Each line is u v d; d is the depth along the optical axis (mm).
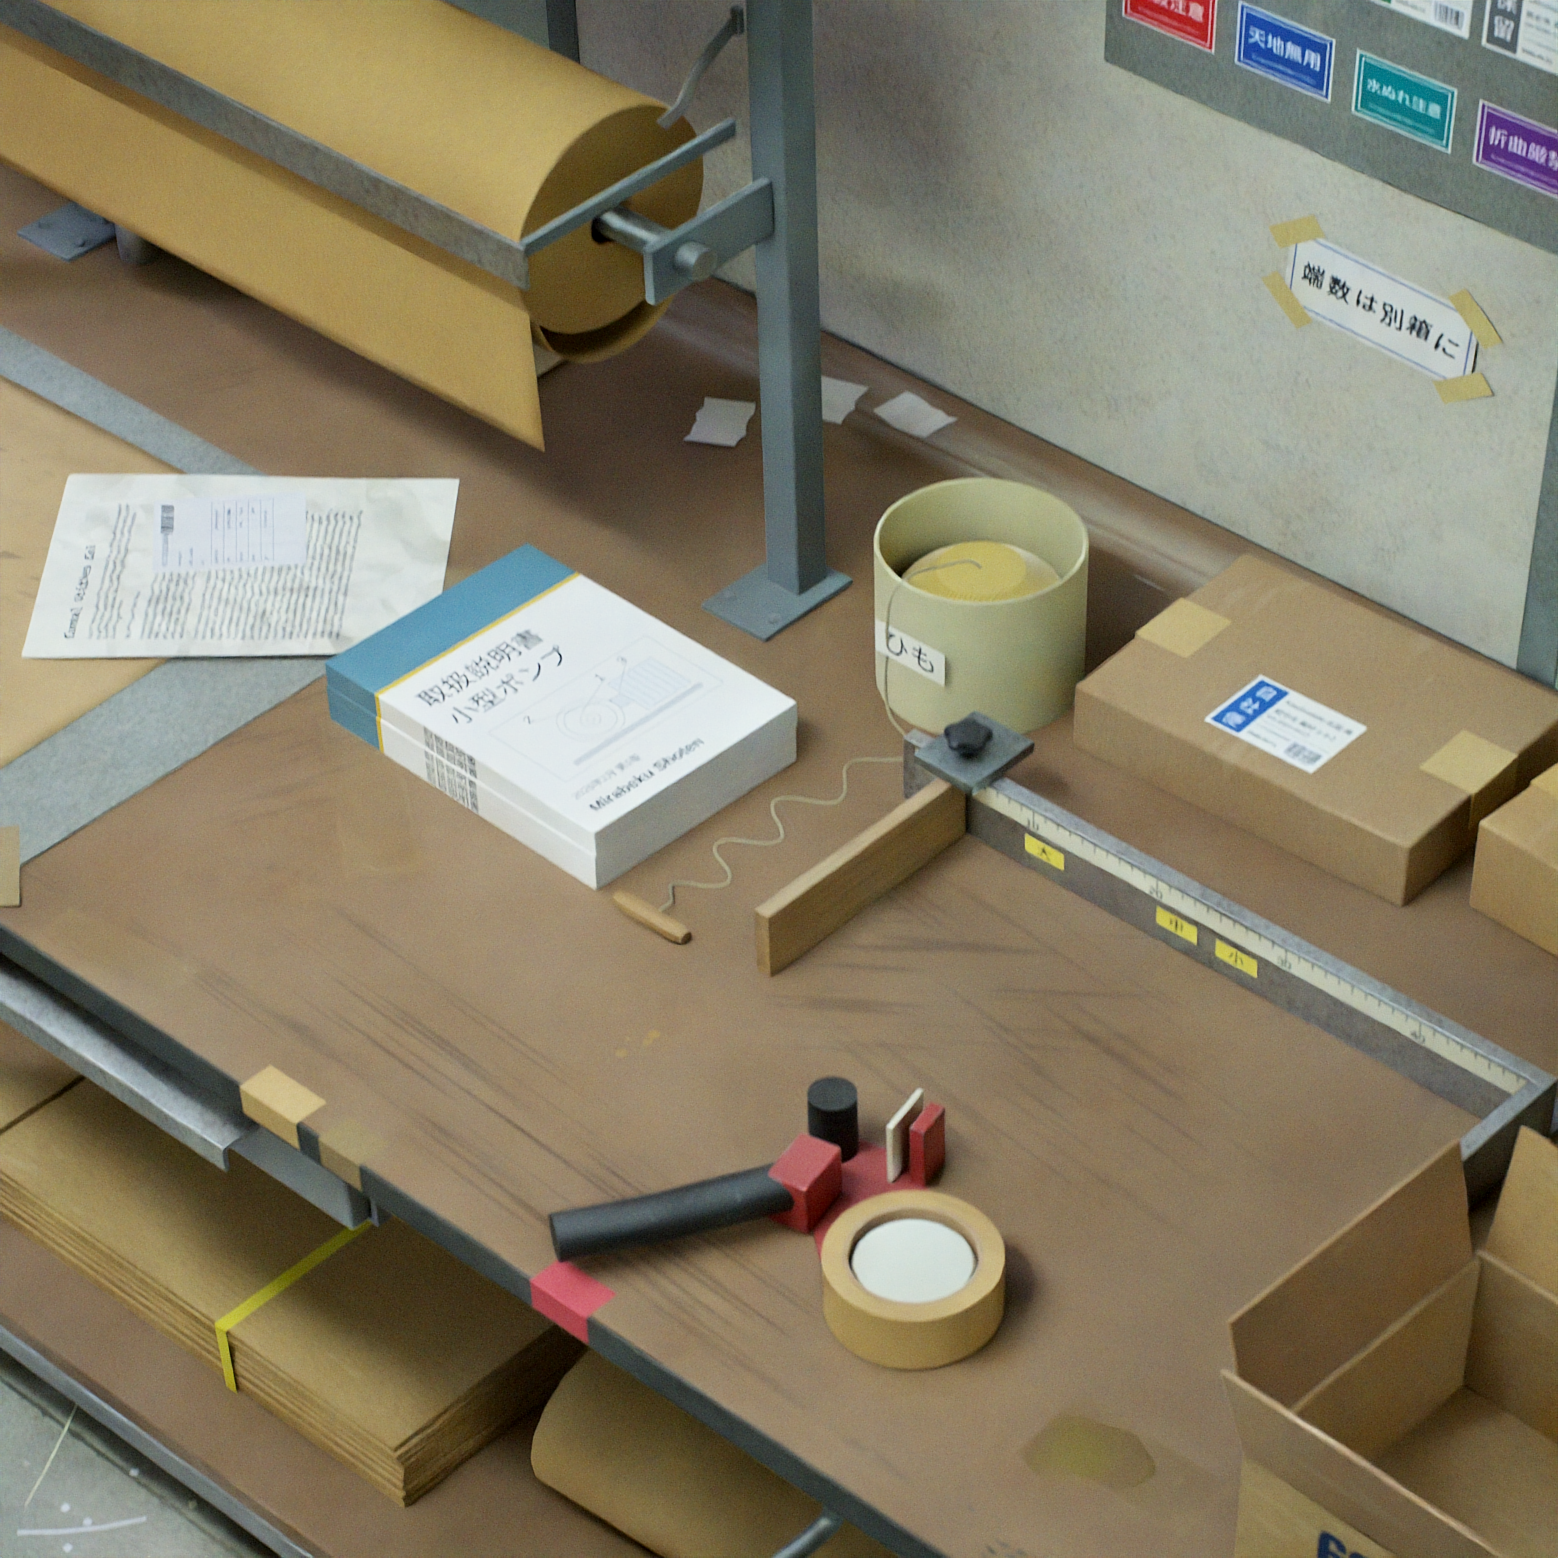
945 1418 2462
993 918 2770
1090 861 2752
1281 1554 2317
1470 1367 2447
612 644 2899
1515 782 2810
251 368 3236
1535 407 2793
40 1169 3363
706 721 2838
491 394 2840
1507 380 2796
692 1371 2492
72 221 3378
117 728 2927
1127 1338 2504
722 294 3294
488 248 2654
